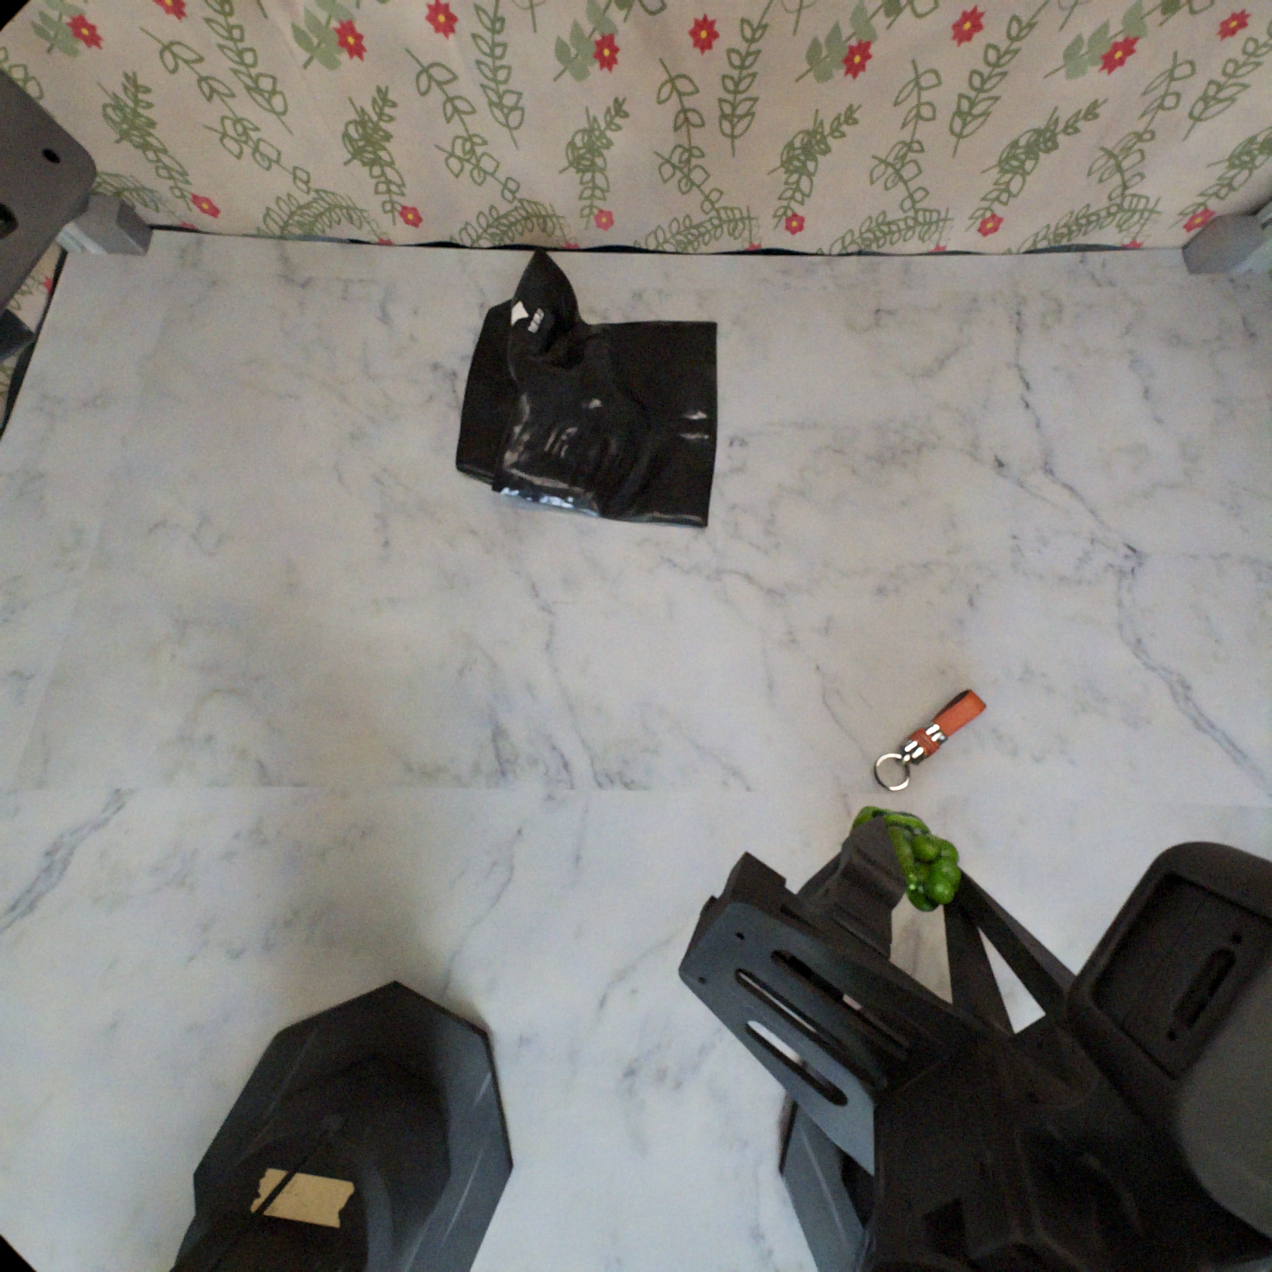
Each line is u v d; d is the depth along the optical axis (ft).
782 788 1.521
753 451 1.810
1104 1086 0.318
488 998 1.387
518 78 1.575
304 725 1.556
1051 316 1.965
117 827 1.491
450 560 1.696
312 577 1.677
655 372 1.851
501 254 2.035
